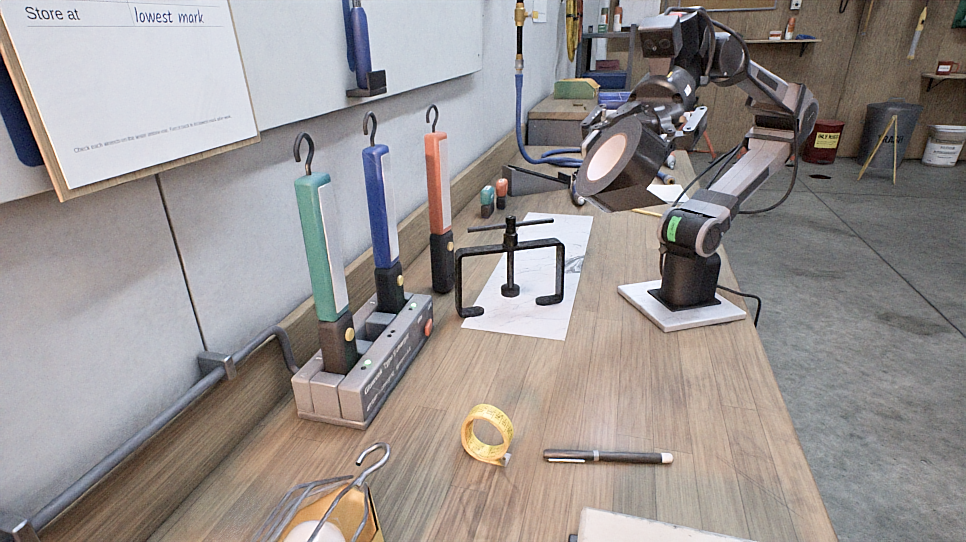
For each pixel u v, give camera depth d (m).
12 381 0.398
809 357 2.330
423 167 1.171
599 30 4.463
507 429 0.565
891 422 1.941
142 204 0.492
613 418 0.647
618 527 0.410
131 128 0.424
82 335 0.448
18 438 0.406
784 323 2.598
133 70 0.423
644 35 0.619
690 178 1.650
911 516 1.572
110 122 0.407
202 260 0.569
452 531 0.506
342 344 0.631
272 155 0.665
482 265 1.078
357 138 0.871
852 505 1.613
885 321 2.592
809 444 1.850
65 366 0.436
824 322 2.598
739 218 4.017
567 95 2.549
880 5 5.110
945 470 1.729
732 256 3.363
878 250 3.393
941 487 1.666
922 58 5.188
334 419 0.643
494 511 0.526
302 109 0.677
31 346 0.409
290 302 0.733
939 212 4.028
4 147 0.357
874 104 5.207
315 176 0.557
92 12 0.388
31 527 0.384
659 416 0.648
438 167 0.861
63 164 0.375
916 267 3.147
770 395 0.679
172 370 0.545
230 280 0.613
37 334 0.413
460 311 0.871
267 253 0.674
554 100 2.531
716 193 0.854
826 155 5.437
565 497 0.540
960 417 1.956
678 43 0.618
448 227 0.924
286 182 0.698
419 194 1.163
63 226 0.424
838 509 1.601
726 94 5.786
